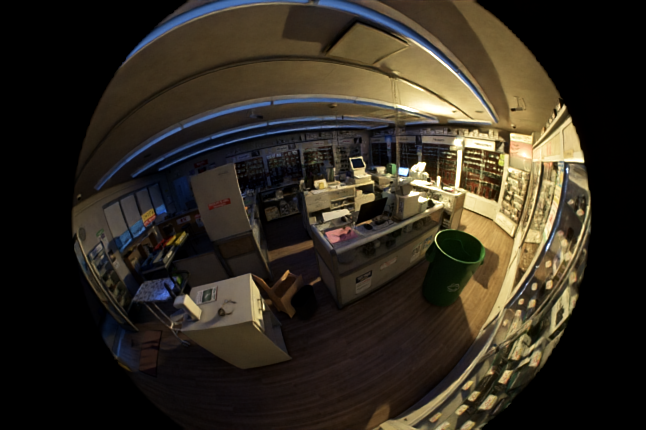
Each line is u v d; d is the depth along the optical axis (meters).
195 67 0.394
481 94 0.811
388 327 1.319
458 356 0.732
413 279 1.863
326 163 4.547
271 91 1.292
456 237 1.489
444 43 0.358
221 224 1.574
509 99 0.556
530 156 1.097
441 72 0.771
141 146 0.804
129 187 1.567
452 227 2.463
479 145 2.517
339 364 1.018
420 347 1.004
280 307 1.578
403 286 1.795
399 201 1.561
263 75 0.895
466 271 1.038
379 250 1.668
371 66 0.937
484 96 0.831
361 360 1.031
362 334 1.300
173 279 0.851
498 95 0.641
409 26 0.304
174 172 3.715
